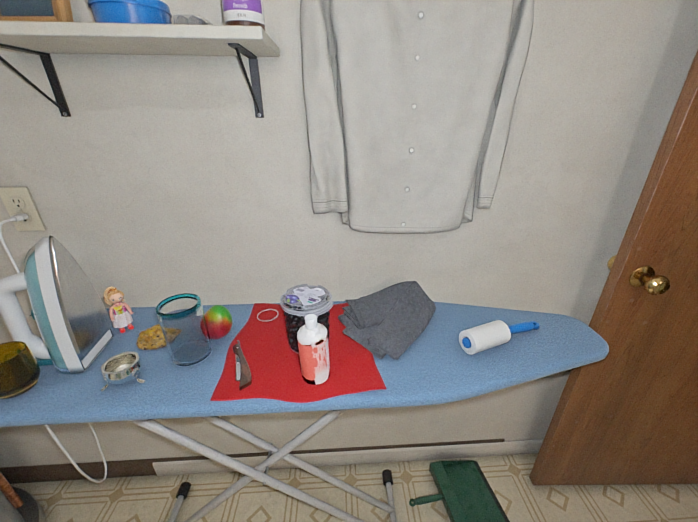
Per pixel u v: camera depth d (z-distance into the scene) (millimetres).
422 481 1280
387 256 938
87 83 706
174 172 799
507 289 1016
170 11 605
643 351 963
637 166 868
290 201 849
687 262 833
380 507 1135
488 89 705
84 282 655
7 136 741
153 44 582
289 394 606
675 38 741
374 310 782
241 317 835
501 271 985
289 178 823
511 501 1215
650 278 803
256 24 575
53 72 690
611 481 1250
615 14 713
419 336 767
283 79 727
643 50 747
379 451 1316
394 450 1319
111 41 559
